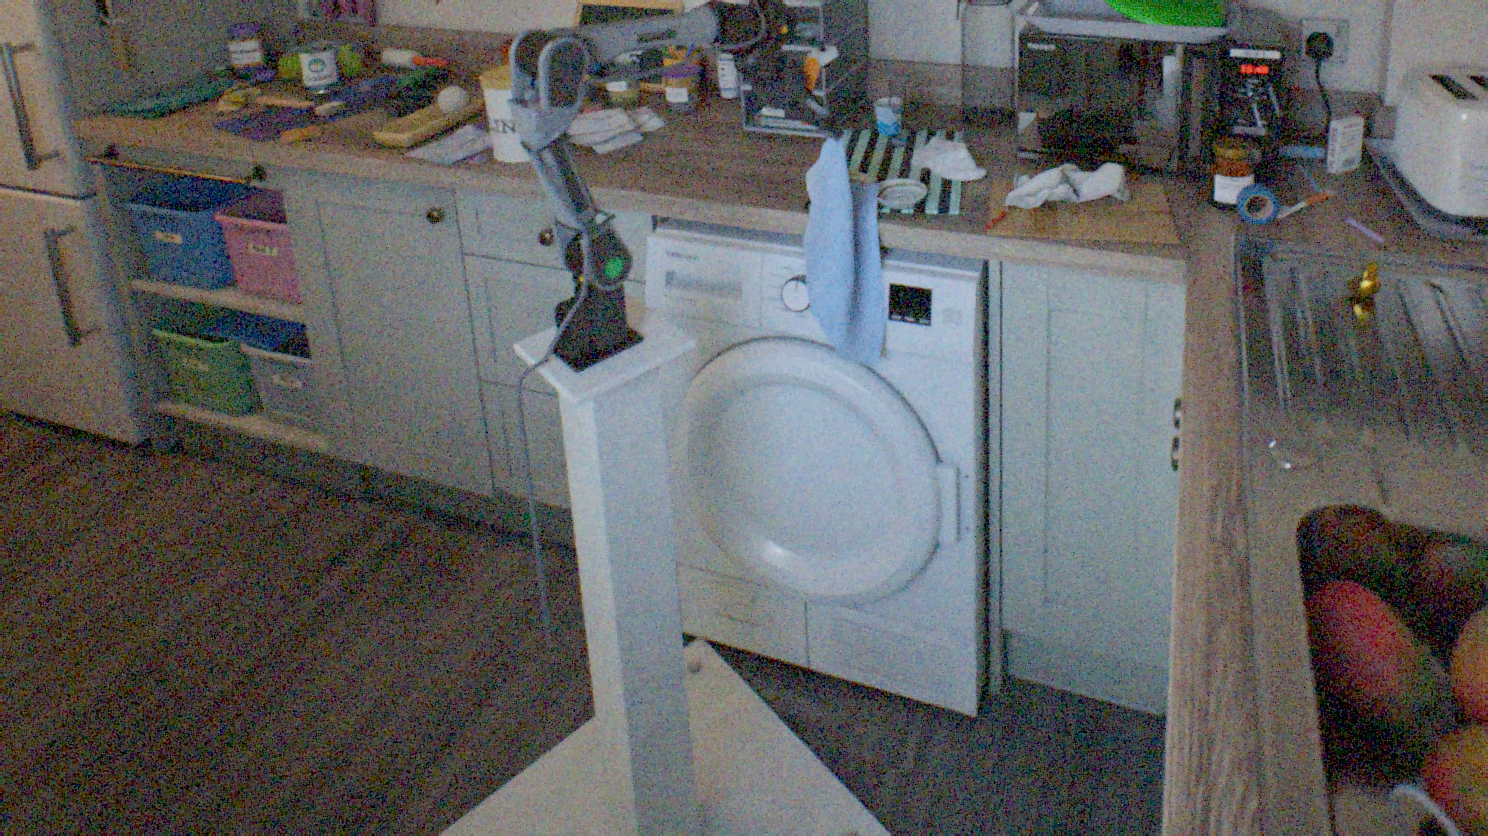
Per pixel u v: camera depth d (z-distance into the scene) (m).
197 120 2.149
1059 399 1.550
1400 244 1.439
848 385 1.536
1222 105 1.644
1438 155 1.496
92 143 2.194
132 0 2.297
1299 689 0.741
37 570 2.055
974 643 1.623
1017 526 1.621
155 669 1.812
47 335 2.399
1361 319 1.255
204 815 1.548
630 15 2.333
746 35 1.357
